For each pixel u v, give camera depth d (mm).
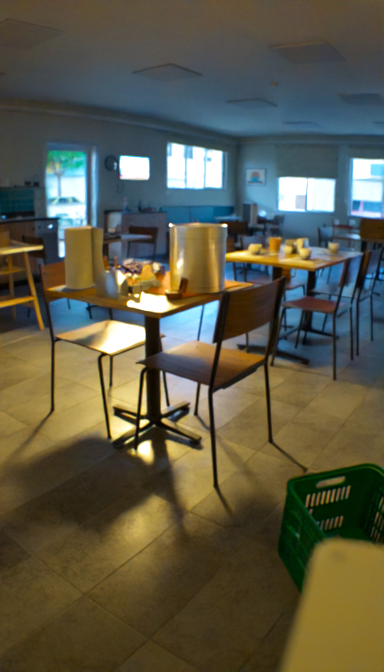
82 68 4402
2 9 2558
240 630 1095
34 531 1469
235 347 3500
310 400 2593
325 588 304
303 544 1240
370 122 7050
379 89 4793
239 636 1073
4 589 1181
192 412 2439
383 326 4151
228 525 1559
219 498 1717
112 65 4370
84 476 1830
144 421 2210
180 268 1871
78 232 1891
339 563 330
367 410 2456
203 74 4828
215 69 4598
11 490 1691
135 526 1541
